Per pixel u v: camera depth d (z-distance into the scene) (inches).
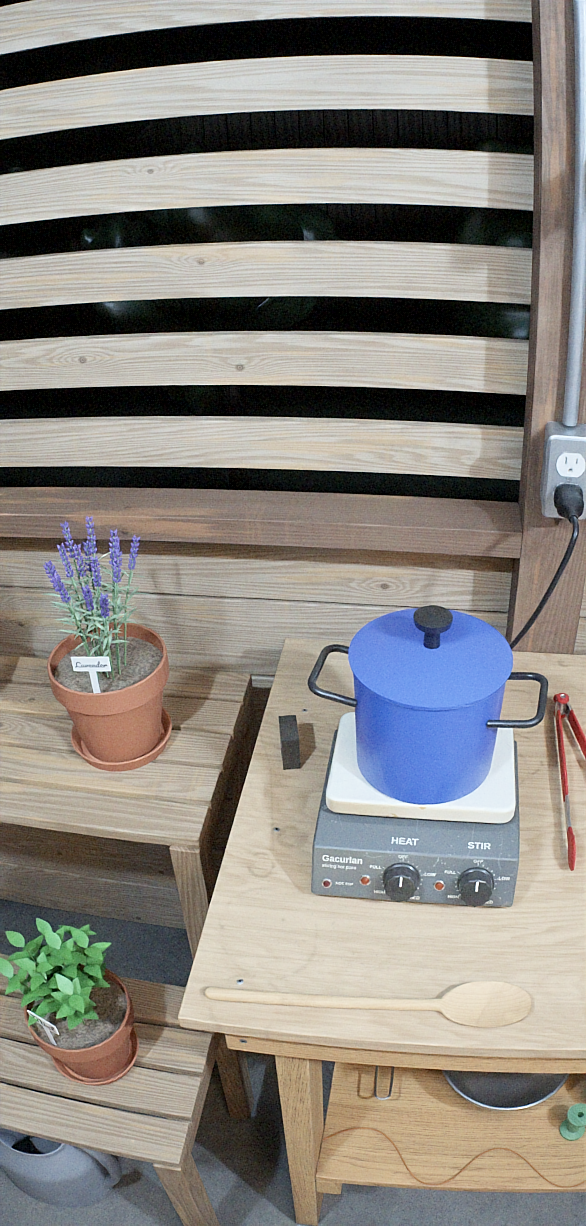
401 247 40.01
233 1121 58.80
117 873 70.14
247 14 34.30
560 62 30.57
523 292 40.17
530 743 41.68
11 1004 47.10
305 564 50.98
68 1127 40.62
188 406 115.31
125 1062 43.81
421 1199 52.59
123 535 47.76
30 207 41.34
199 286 42.73
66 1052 39.51
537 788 39.24
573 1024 29.18
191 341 44.50
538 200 35.23
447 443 45.42
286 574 51.57
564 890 34.38
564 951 31.92
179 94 37.08
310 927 33.85
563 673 45.82
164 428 47.58
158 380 46.03
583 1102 47.47
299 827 38.25
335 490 137.83
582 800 38.39
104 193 40.49
